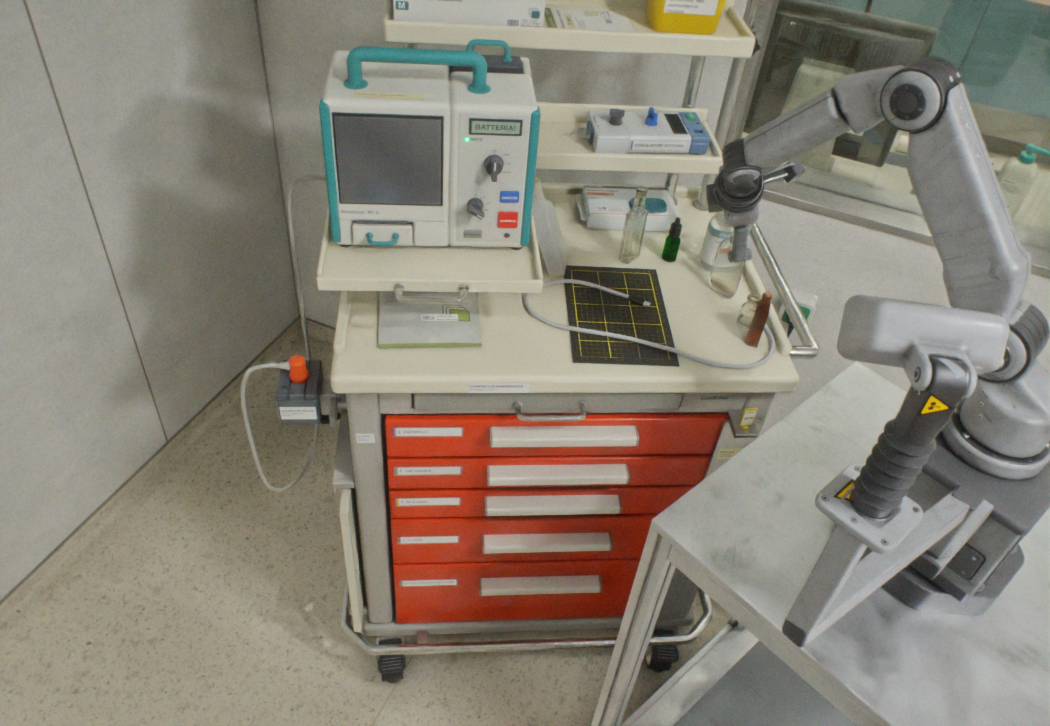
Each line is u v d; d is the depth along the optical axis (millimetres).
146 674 1945
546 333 1426
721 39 1368
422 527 1615
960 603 1075
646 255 1621
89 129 1788
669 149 1528
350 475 1540
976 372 521
